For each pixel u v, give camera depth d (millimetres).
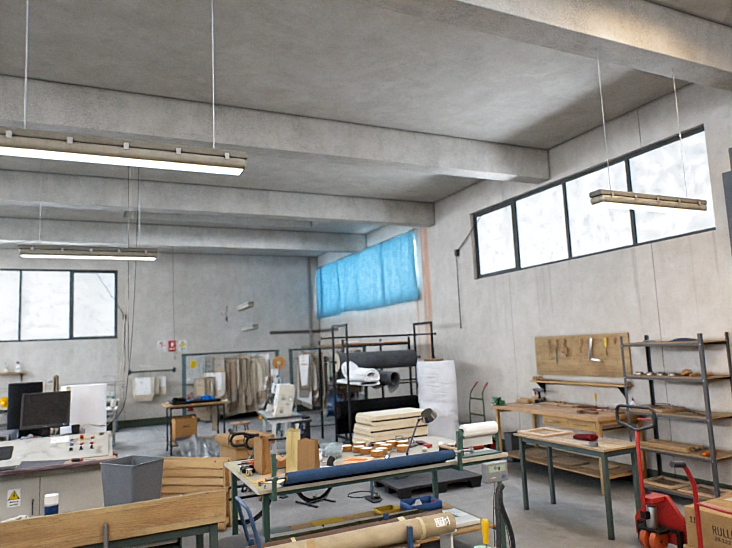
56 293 14340
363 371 9531
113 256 5798
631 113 7104
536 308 8625
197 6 4557
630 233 7232
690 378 5898
